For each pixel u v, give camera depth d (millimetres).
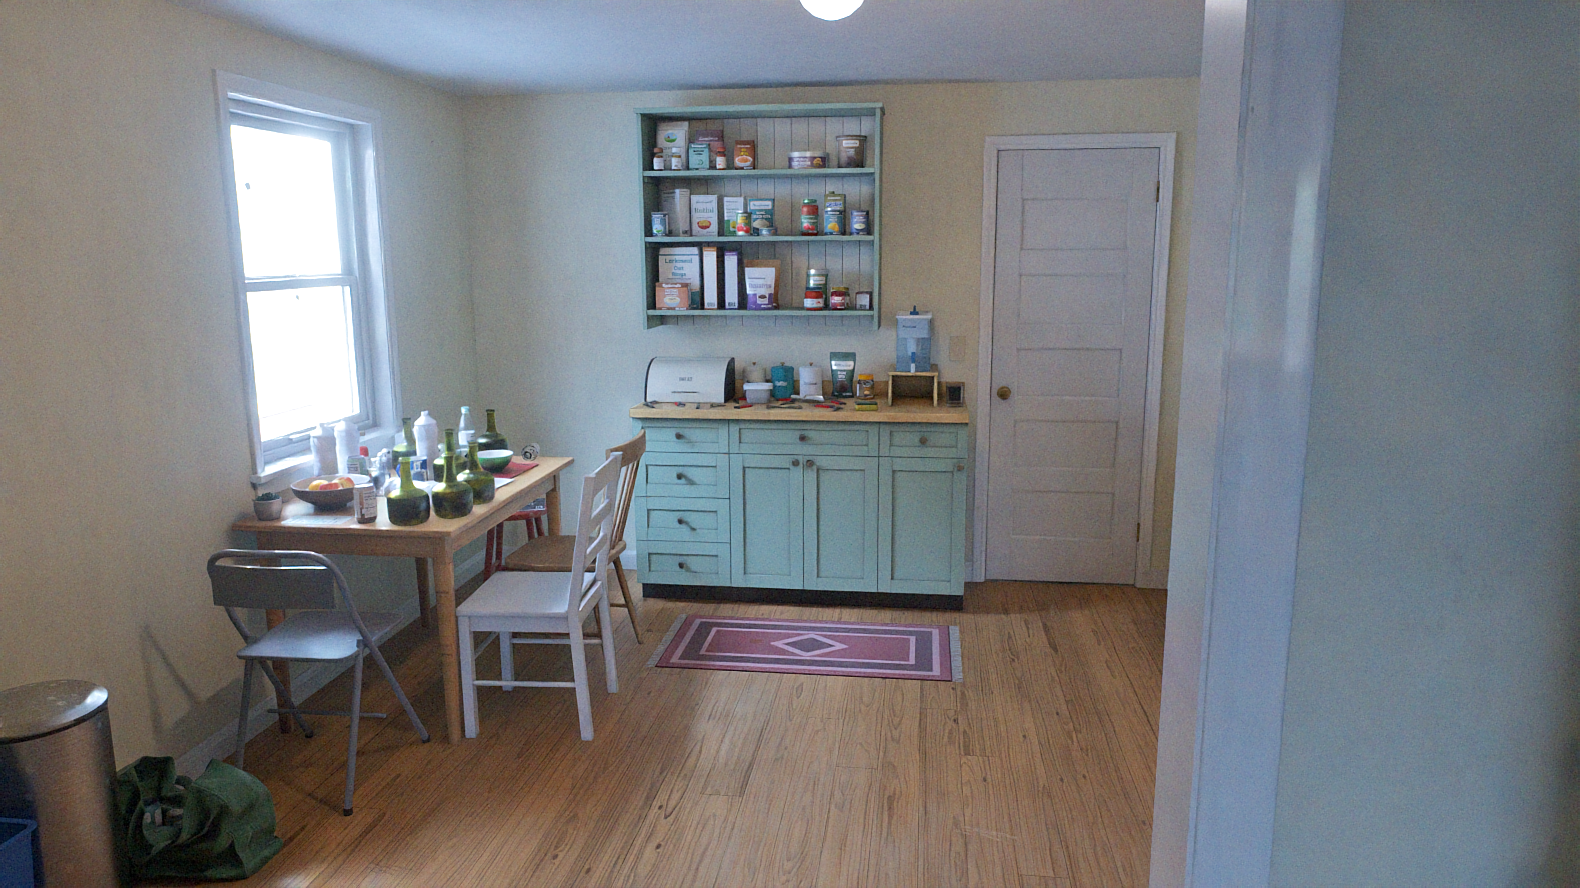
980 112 4657
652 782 3167
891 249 4817
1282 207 747
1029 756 3315
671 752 3354
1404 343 764
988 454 4969
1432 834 827
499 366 5175
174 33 3068
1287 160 741
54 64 2649
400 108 4389
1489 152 733
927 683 3871
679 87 4724
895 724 3541
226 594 2920
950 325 4844
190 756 3178
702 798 3073
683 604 4741
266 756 3342
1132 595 4829
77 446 2744
